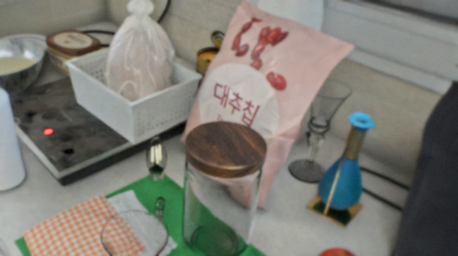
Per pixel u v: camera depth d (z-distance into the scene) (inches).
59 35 41.60
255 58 24.60
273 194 26.99
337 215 25.17
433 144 18.80
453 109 18.26
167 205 26.19
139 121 27.73
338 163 24.10
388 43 26.56
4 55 40.69
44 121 30.99
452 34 23.58
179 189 27.38
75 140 29.01
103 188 27.56
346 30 28.47
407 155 28.11
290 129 23.07
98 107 30.73
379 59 27.09
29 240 23.60
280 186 27.61
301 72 22.64
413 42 25.36
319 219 25.20
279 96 23.17
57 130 30.02
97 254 22.28
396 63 26.37
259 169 18.89
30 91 34.69
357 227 24.66
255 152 18.97
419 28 24.82
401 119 27.57
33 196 26.98
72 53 38.54
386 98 27.88
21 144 31.59
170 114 29.51
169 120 29.80
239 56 25.77
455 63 23.97
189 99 30.02
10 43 40.54
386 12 27.17
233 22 27.22
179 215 25.49
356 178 23.86
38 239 23.53
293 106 22.87
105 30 50.30
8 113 25.11
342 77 29.90
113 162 28.87
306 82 22.57
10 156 26.20
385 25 26.32
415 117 26.80
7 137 25.49
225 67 25.99
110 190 27.40
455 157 18.01
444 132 18.38
